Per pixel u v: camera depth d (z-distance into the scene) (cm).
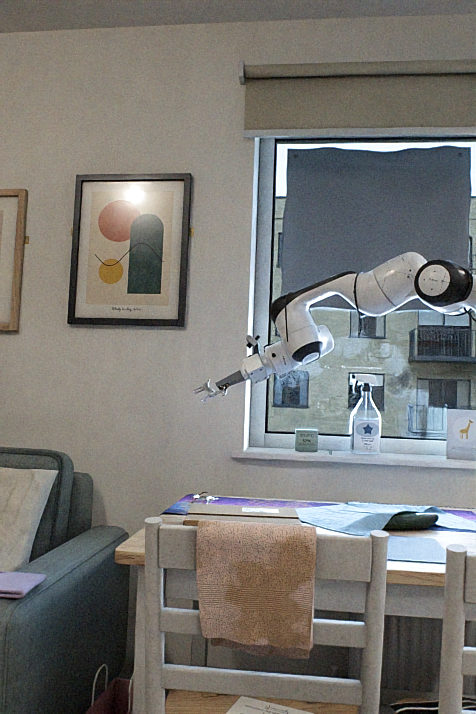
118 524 207.6
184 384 208.4
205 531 86.5
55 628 139.4
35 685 129.6
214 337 208.4
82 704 158.0
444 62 200.0
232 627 86.7
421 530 145.4
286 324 156.5
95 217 215.7
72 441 211.8
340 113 207.0
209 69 215.9
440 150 221.5
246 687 89.5
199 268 210.8
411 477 196.9
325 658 195.9
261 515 135.8
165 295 210.4
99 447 210.5
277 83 210.6
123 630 192.0
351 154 225.0
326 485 200.0
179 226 211.6
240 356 206.8
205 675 90.1
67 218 218.3
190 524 129.2
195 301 210.1
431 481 196.0
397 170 223.2
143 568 119.1
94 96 220.6
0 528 166.6
